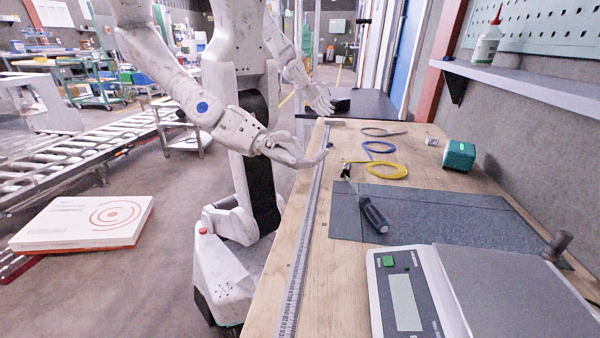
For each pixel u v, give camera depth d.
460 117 0.928
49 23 6.835
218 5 0.617
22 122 2.903
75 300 1.267
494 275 0.325
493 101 0.738
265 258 1.137
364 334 0.330
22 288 1.324
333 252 0.455
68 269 1.434
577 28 0.467
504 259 0.349
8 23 6.016
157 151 2.912
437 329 0.284
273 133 0.535
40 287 1.330
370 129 1.070
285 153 0.546
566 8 0.495
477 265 0.339
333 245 0.471
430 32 1.353
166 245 1.604
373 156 0.826
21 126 2.776
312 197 0.609
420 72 1.460
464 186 0.663
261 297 0.376
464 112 0.902
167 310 1.224
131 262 1.482
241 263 1.111
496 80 0.538
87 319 1.182
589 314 0.280
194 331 1.138
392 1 2.660
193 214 1.886
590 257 0.426
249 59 0.691
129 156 2.785
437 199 0.605
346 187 0.650
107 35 4.938
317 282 0.399
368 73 3.901
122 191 2.157
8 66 5.564
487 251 0.362
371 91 1.980
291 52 1.008
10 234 1.682
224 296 0.885
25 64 4.249
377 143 0.928
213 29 14.052
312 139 0.960
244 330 0.333
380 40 3.167
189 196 2.098
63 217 1.595
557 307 0.287
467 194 0.625
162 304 1.251
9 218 1.828
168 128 3.012
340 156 0.824
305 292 0.384
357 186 0.655
